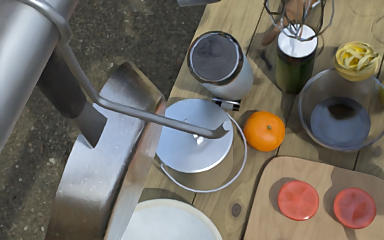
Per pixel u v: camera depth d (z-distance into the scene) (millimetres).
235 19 1121
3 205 1915
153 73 2061
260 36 1099
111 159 441
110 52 2123
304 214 899
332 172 955
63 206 433
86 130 416
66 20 167
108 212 447
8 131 160
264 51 1083
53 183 1929
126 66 494
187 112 913
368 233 907
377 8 1097
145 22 2162
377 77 1065
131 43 2129
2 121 156
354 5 1106
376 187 936
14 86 158
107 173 439
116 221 483
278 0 1129
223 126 193
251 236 925
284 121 1020
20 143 2005
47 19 166
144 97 479
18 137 2016
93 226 447
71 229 444
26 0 160
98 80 2078
